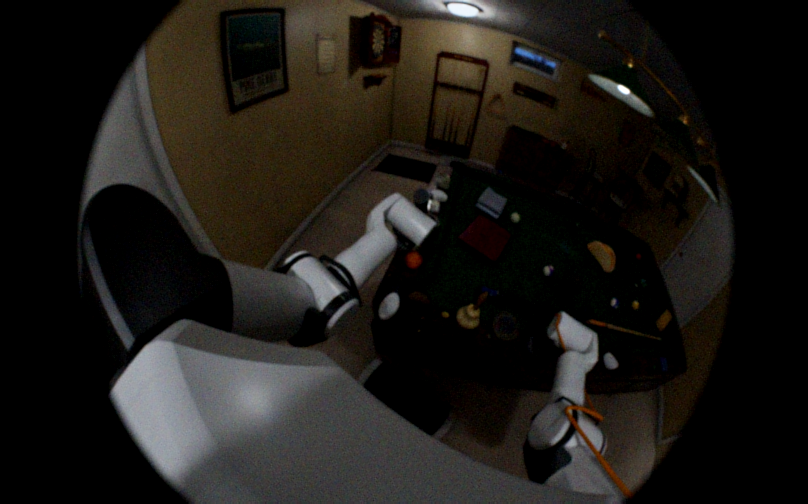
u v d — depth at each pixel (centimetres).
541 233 105.8
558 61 170.2
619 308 73.1
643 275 91.1
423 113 297.9
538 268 88.2
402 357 89.8
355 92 196.5
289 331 21.8
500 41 179.6
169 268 6.6
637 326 64.5
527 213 117.1
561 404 18.2
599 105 174.3
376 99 247.5
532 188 132.0
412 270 77.2
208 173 80.9
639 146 169.8
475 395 112.8
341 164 229.0
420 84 264.6
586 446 12.0
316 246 185.0
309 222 202.2
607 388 62.2
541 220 114.3
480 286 76.5
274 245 160.7
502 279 82.7
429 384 117.7
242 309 14.0
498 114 259.1
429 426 85.5
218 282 10.4
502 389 114.7
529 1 62.6
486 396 112.1
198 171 73.5
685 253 92.0
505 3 81.3
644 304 73.9
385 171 282.4
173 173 56.6
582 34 69.6
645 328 62.7
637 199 200.9
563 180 283.6
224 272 13.4
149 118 29.7
